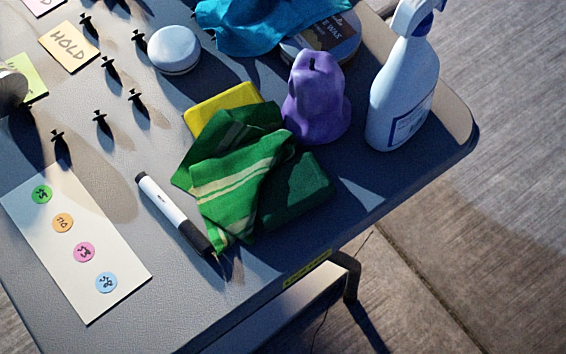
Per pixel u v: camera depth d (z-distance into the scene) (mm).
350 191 1131
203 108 1163
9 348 1740
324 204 1120
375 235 1899
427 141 1176
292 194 1096
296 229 1099
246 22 1247
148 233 1091
